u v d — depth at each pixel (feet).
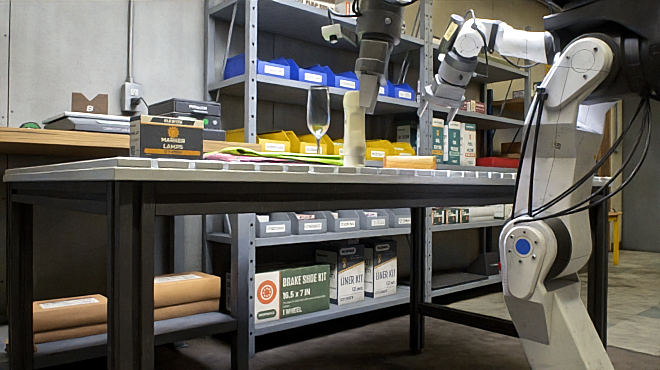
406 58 10.631
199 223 8.058
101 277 7.078
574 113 3.027
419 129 10.154
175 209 2.320
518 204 3.374
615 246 15.871
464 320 6.757
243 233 6.238
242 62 7.671
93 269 7.008
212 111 6.574
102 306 5.485
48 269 6.634
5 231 6.309
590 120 3.418
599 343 3.270
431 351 7.470
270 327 7.347
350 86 8.534
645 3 2.794
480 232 13.188
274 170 2.635
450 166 10.167
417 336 7.324
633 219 19.505
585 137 3.170
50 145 4.890
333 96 8.397
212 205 2.441
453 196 3.745
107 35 7.113
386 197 3.279
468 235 12.900
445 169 10.062
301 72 7.855
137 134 2.819
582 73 2.962
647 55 2.818
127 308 2.180
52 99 6.657
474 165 10.889
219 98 8.278
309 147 7.961
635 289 12.028
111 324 2.232
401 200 3.320
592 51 2.921
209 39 8.004
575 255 3.173
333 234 8.134
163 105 6.438
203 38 8.084
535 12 15.180
